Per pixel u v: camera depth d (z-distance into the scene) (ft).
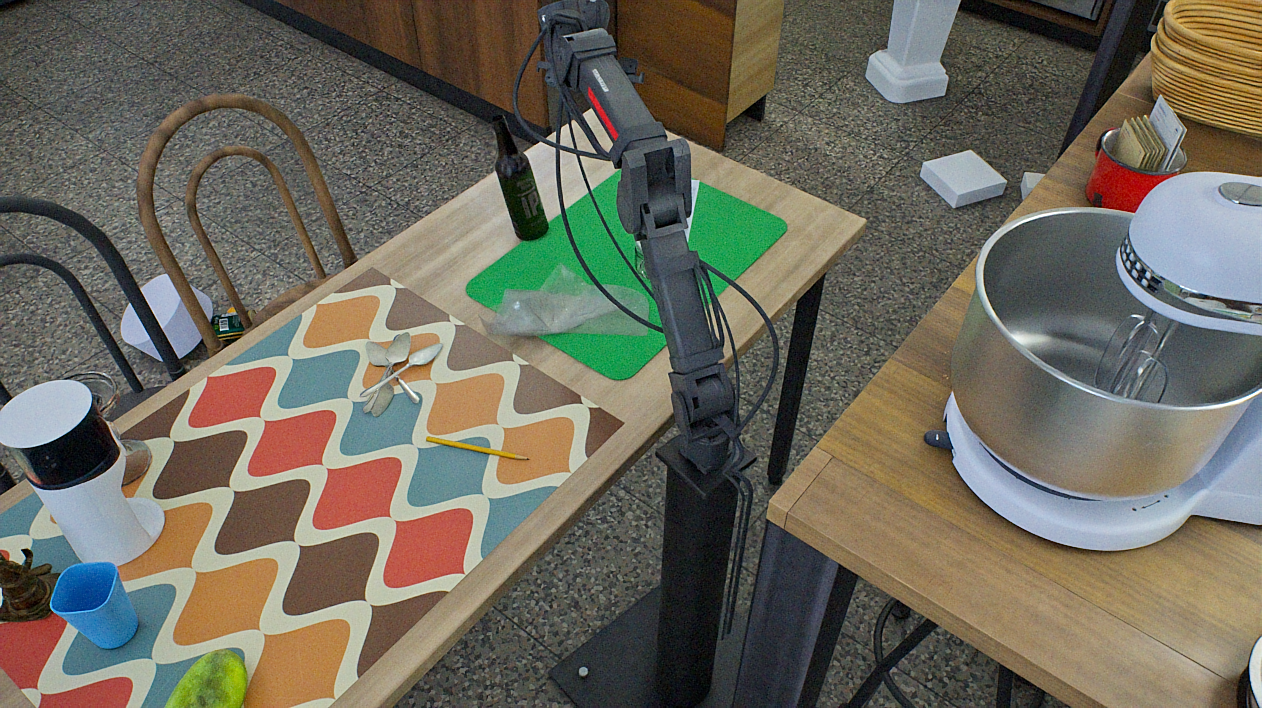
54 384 3.651
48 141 10.374
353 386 4.711
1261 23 4.935
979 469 3.300
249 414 4.581
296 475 4.340
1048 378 2.818
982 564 3.175
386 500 4.253
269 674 3.695
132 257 9.093
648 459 7.527
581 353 4.870
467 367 4.806
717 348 4.257
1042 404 2.883
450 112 10.853
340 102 10.968
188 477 4.325
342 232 6.705
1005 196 9.905
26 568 3.754
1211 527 3.285
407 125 10.665
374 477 4.337
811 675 3.996
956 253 9.275
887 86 11.067
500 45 9.814
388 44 11.016
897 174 10.145
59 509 3.725
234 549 4.072
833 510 3.315
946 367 3.784
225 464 4.377
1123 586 3.125
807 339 6.233
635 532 7.065
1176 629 3.022
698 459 4.462
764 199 5.778
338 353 4.862
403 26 10.649
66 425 3.515
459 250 5.423
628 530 7.077
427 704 6.160
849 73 11.534
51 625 3.824
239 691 3.507
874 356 8.320
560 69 4.473
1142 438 2.803
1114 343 3.565
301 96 11.044
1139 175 4.261
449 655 6.390
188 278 8.901
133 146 10.329
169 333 7.835
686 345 4.245
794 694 4.032
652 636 6.455
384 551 4.074
